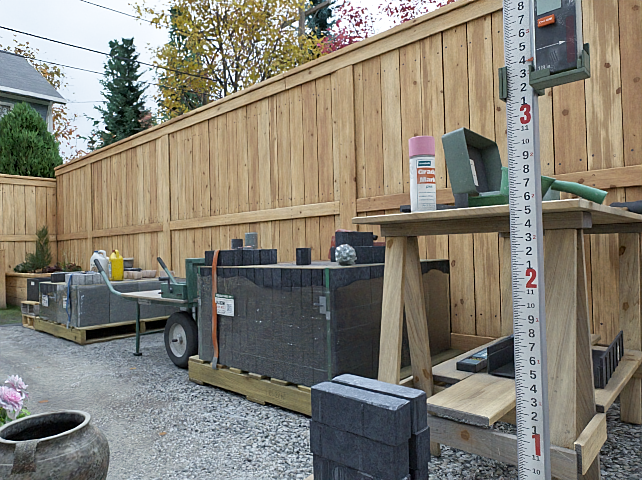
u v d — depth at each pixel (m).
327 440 1.057
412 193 1.208
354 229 3.006
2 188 6.415
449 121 2.563
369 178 2.941
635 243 1.746
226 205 3.995
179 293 2.543
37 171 7.393
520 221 0.844
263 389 1.988
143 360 2.887
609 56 2.037
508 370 1.436
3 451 1.045
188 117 4.369
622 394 1.705
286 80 3.439
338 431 1.035
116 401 2.095
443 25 2.565
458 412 1.120
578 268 1.094
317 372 1.783
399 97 2.784
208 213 4.183
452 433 1.140
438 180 2.611
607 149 2.045
